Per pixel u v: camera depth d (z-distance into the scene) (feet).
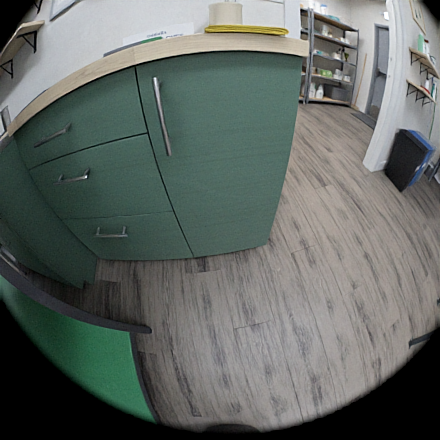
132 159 1.277
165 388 0.793
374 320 1.342
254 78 1.069
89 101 0.885
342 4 5.437
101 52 1.498
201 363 1.335
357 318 1.539
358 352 0.948
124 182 1.398
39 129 0.803
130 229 1.830
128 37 1.214
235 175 1.587
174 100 1.070
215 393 0.838
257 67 1.019
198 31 1.712
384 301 1.550
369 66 7.029
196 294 2.300
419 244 2.101
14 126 0.562
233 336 1.740
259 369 1.226
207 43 0.813
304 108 8.358
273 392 0.783
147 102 1.031
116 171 1.309
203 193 1.655
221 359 1.412
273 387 0.879
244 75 1.046
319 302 2.008
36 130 0.790
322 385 0.637
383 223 2.930
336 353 1.135
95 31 1.229
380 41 5.154
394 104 2.862
